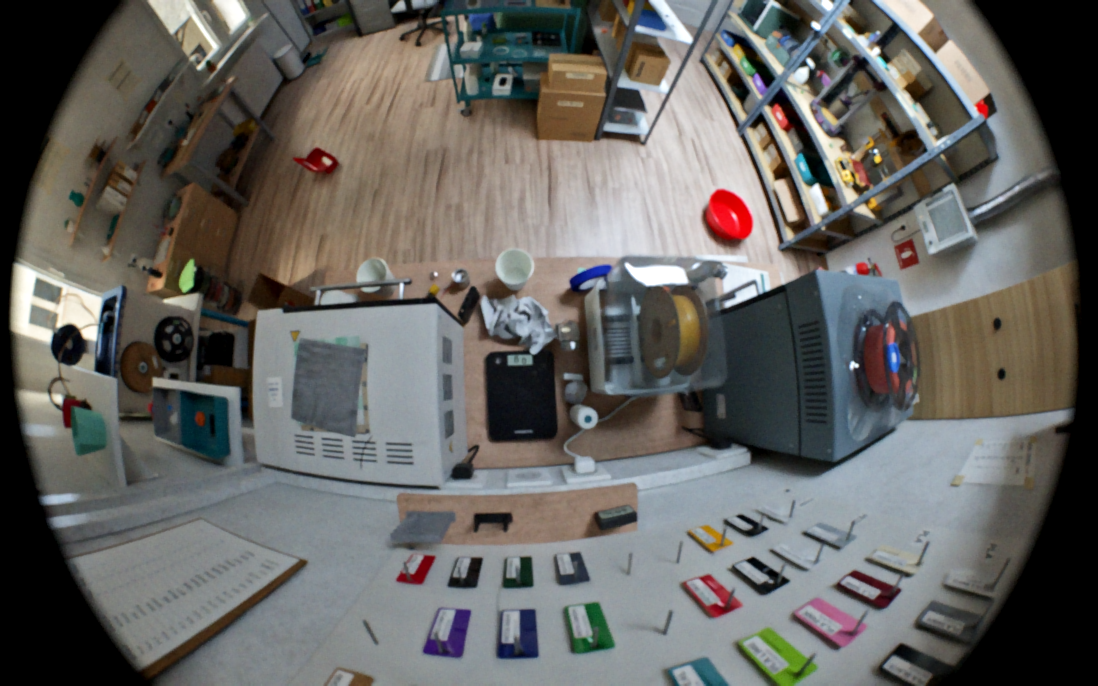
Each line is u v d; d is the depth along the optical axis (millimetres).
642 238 1849
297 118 1884
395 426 467
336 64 2046
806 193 1576
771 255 1929
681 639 137
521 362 743
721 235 1864
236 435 457
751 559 207
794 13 1207
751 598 157
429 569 247
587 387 762
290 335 476
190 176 1191
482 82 1813
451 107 1958
